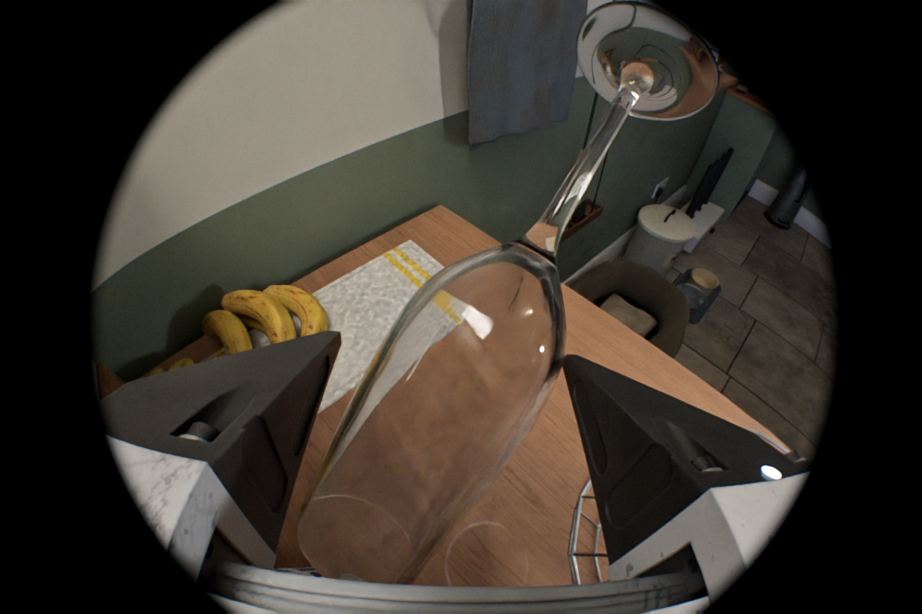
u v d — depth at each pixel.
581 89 0.775
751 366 1.414
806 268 1.817
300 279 0.541
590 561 0.296
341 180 0.518
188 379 0.061
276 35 0.328
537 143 0.796
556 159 0.896
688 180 2.079
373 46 0.416
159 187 0.344
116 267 0.352
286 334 0.396
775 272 1.791
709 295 1.681
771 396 1.316
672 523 0.054
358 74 0.429
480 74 0.478
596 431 0.087
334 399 0.404
